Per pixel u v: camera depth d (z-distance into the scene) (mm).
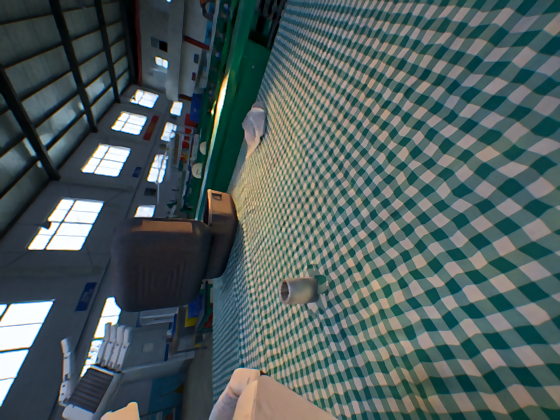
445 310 133
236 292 554
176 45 21119
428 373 132
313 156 296
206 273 670
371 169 201
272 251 387
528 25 115
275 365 318
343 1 280
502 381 107
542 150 105
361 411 178
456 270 130
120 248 432
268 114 512
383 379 164
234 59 620
